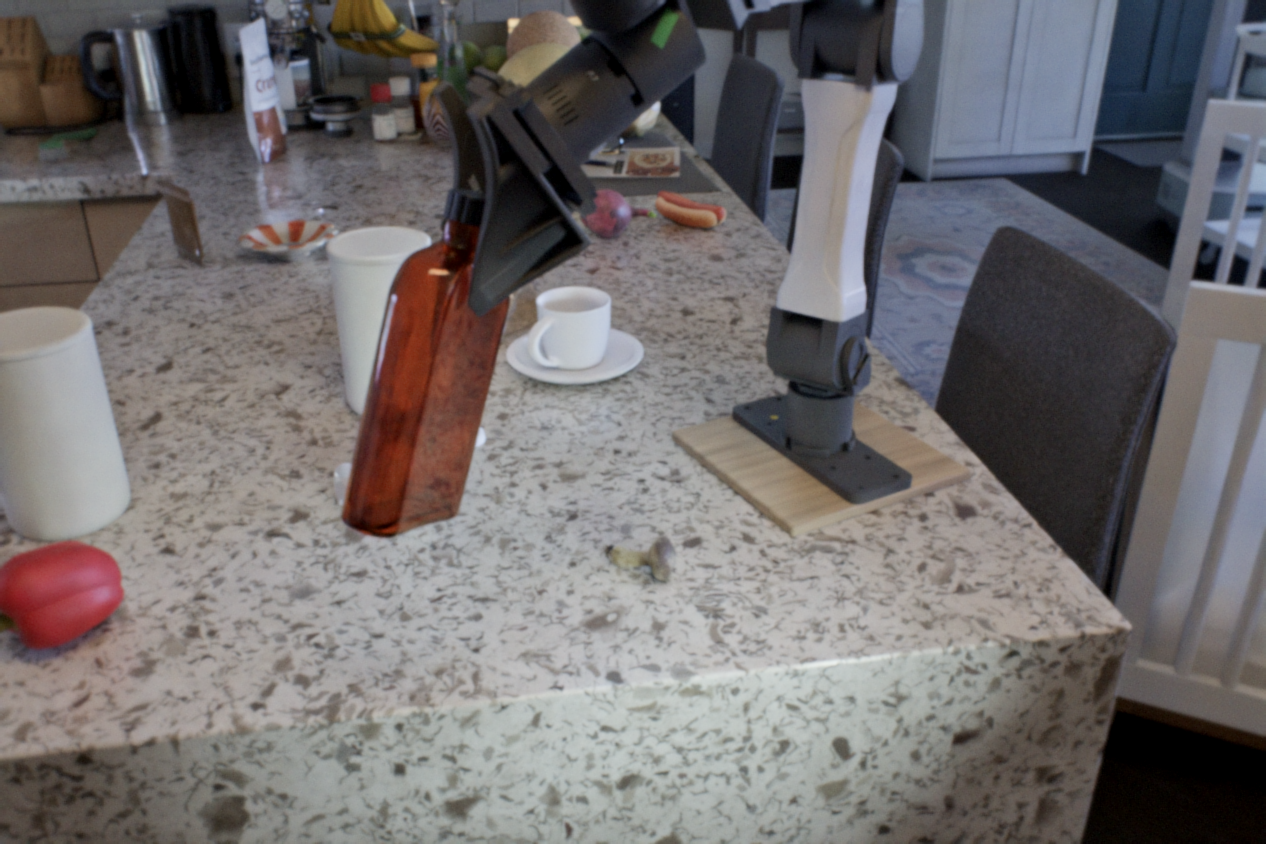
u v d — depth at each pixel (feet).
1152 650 5.963
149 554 3.075
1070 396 4.186
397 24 7.659
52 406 2.965
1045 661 2.759
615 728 2.631
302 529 3.182
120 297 4.851
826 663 2.650
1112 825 6.020
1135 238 14.967
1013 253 4.622
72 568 2.648
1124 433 3.803
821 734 2.747
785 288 3.193
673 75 2.179
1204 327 5.061
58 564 2.631
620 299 4.785
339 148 7.246
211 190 6.371
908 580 2.939
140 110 7.855
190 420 3.797
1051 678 2.788
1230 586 5.837
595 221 5.418
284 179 6.573
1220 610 5.765
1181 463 5.359
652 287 4.912
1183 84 19.805
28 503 3.063
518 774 2.647
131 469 3.499
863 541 3.106
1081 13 16.765
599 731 2.627
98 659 2.676
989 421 4.748
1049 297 4.383
